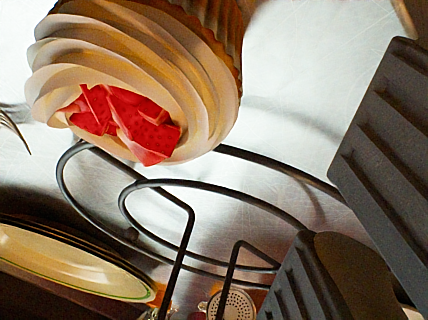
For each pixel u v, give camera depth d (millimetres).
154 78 107
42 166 300
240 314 433
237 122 193
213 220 299
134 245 355
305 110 173
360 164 53
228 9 130
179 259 254
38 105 121
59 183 274
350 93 158
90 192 318
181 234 343
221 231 313
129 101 117
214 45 116
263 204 223
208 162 231
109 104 120
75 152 228
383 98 50
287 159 207
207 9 119
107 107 123
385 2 123
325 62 149
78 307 657
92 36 108
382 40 135
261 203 222
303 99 168
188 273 439
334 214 242
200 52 112
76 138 249
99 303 667
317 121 177
